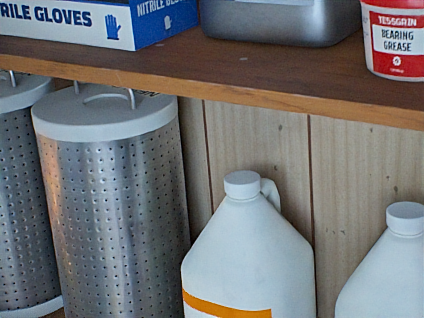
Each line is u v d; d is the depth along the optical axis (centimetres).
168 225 117.4
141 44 94.5
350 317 95.7
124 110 112.4
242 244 104.0
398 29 76.6
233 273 103.6
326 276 125.6
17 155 123.8
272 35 92.1
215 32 95.7
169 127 114.2
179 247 120.4
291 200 124.0
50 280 132.8
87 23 95.9
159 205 115.2
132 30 92.9
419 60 77.4
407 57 77.5
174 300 121.5
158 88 85.5
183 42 96.4
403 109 72.1
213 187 131.0
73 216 113.6
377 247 96.6
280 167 122.9
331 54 88.6
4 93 121.9
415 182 112.2
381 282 94.6
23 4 100.0
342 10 90.8
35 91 123.6
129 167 110.8
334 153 117.2
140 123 109.5
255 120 122.2
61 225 115.8
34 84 125.3
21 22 101.2
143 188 112.8
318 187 120.6
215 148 128.0
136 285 117.0
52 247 131.8
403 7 75.3
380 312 94.0
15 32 102.3
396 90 76.5
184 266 108.2
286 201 124.5
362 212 118.3
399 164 112.5
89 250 114.8
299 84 79.8
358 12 94.8
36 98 123.9
